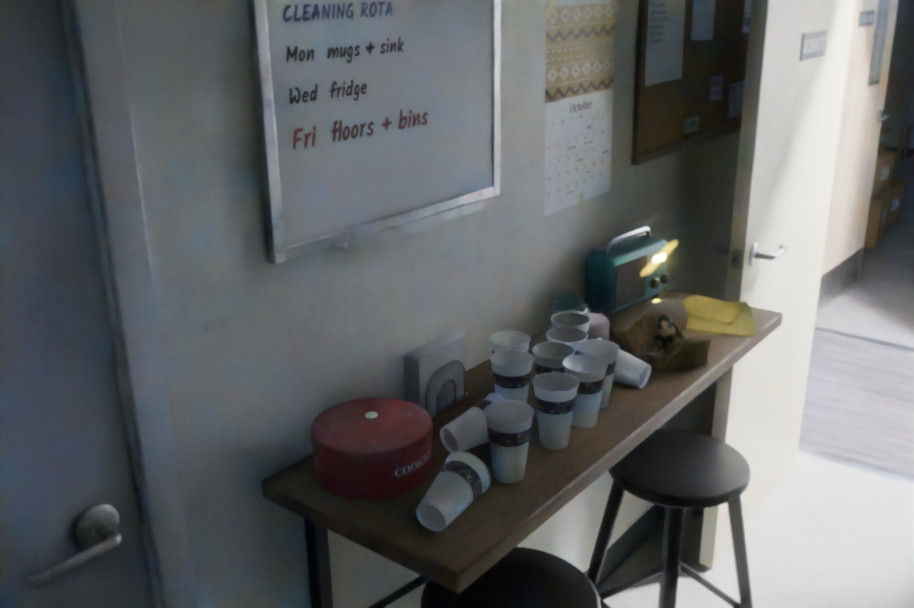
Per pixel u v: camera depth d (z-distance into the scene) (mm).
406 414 1496
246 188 1331
